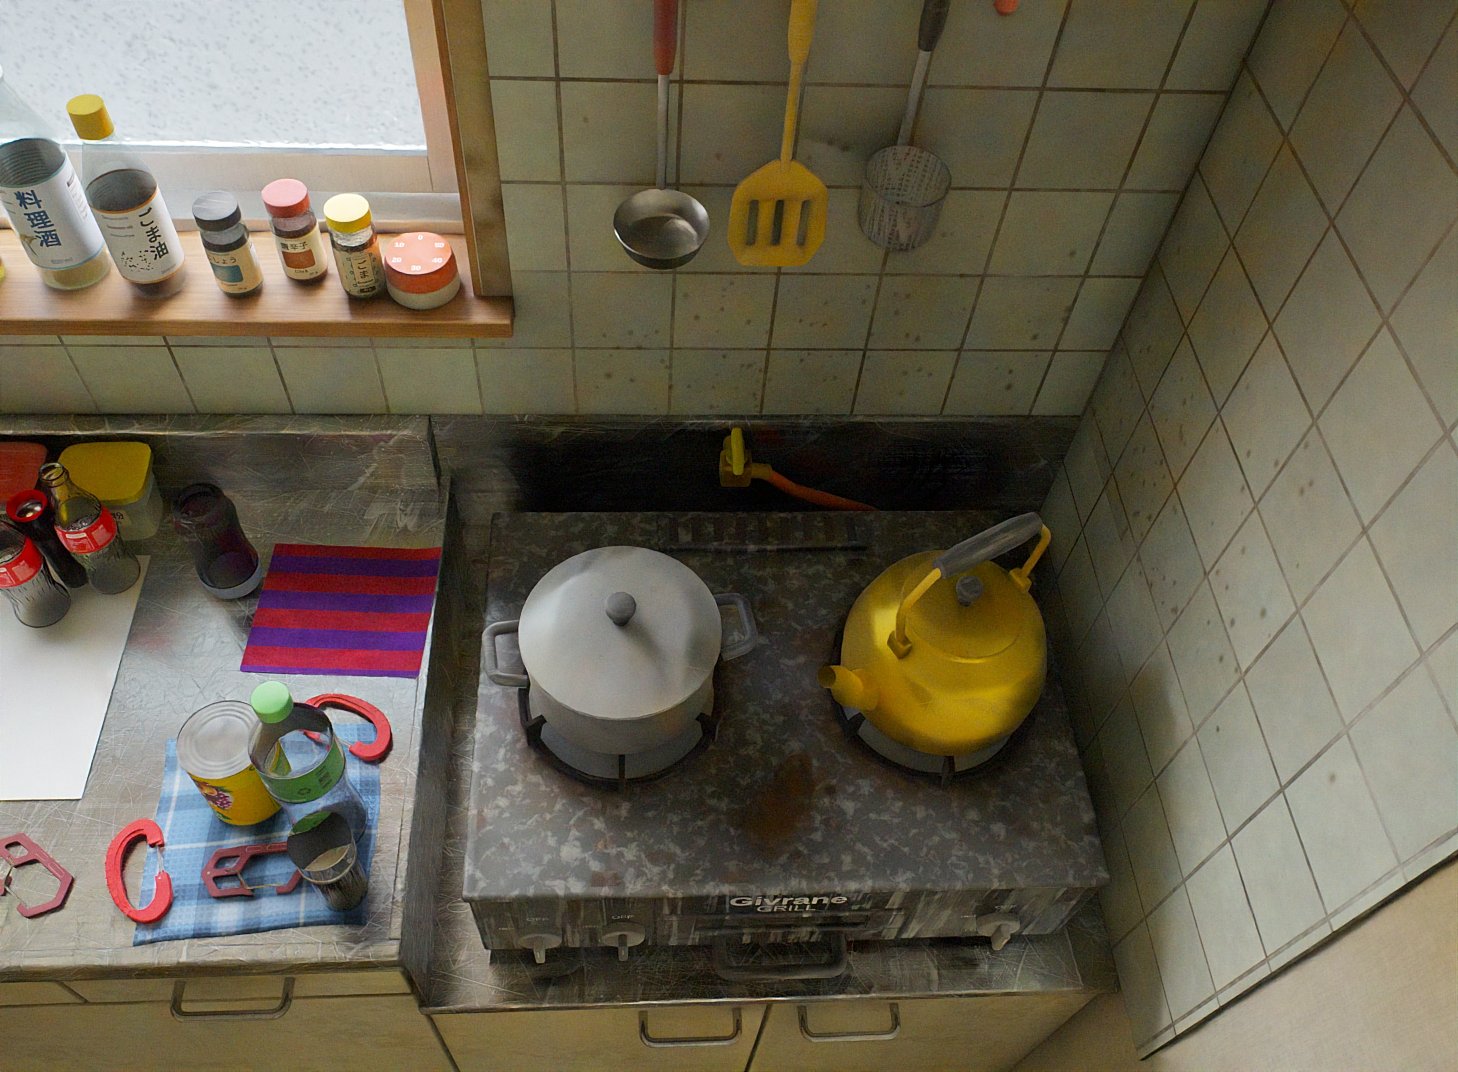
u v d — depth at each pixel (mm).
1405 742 762
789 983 1194
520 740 1138
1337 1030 847
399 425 1249
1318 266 855
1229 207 980
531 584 1245
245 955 1009
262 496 1303
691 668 1041
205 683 1164
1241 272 962
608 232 1073
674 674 1034
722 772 1129
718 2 900
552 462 1321
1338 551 833
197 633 1197
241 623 1206
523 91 954
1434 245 732
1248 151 950
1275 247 911
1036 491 1402
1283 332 901
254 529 1276
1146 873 1145
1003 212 1074
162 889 1032
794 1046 1403
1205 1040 1042
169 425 1234
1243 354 959
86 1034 1225
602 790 1112
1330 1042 856
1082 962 1221
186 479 1290
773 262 1041
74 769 1101
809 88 963
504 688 1170
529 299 1134
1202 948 1034
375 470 1291
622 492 1370
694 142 999
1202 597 1030
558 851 1075
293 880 1046
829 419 1285
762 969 1149
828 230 1082
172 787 1097
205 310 1105
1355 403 812
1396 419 769
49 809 1080
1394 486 771
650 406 1264
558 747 1132
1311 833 868
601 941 1169
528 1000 1172
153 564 1243
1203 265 1025
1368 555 799
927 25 871
